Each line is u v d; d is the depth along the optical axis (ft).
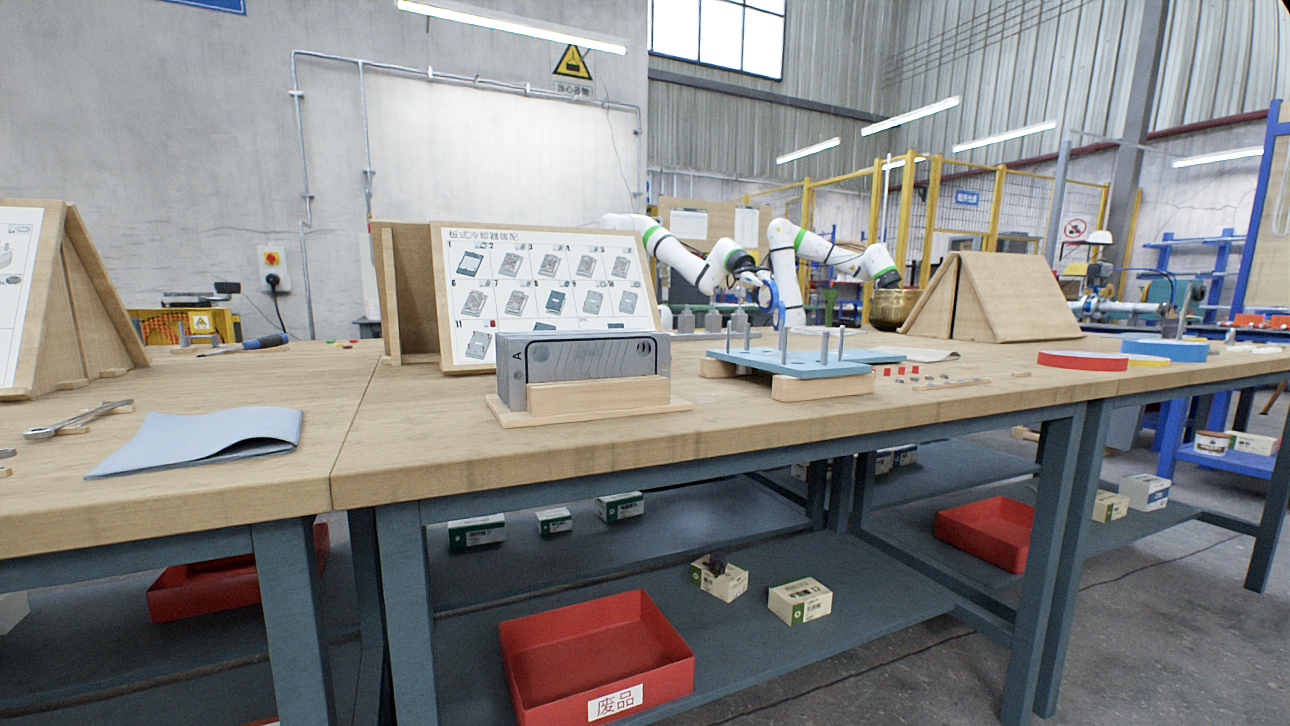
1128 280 20.230
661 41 23.009
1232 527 5.450
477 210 10.078
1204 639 4.598
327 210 9.055
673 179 24.243
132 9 7.609
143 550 1.356
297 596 1.529
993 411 2.636
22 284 2.385
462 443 1.725
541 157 10.396
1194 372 3.511
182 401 2.311
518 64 9.911
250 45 8.236
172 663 3.251
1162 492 5.661
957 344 5.047
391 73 9.086
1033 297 5.569
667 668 2.930
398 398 2.413
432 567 4.416
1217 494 7.929
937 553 4.702
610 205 11.161
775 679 4.107
